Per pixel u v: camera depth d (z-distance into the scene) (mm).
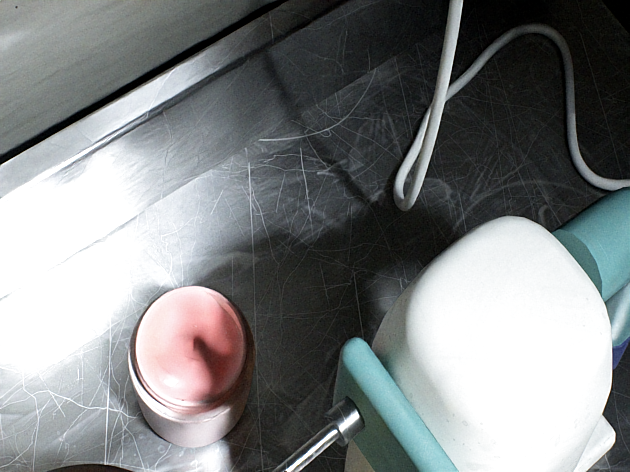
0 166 590
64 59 606
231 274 652
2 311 633
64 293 640
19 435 604
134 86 656
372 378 448
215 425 585
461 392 428
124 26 618
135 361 582
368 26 680
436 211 679
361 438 473
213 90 628
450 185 687
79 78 623
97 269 648
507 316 436
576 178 695
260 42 633
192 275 650
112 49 624
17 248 614
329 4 648
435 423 440
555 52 734
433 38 732
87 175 609
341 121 701
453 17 511
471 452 435
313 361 633
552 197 688
